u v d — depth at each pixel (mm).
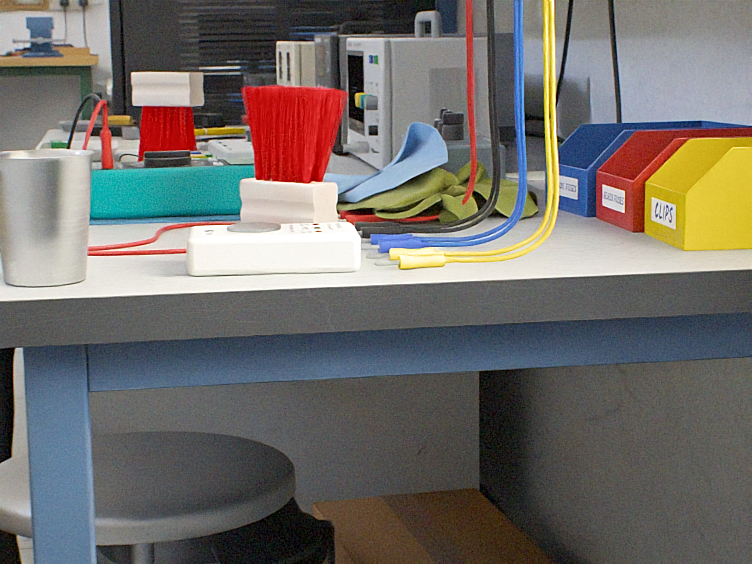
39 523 994
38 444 985
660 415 1864
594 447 2132
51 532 996
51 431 985
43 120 6295
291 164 1244
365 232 1188
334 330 977
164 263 1081
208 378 1003
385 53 1659
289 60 2194
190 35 2773
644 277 1009
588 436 2157
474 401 2359
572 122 2170
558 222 1283
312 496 2337
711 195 1102
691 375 1756
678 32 1753
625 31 1932
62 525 996
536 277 998
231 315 964
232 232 1037
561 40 2207
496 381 2676
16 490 1423
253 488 1426
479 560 2027
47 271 981
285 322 971
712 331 1061
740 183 1103
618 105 1823
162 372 997
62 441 988
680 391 1793
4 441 1985
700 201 1101
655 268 1027
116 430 2267
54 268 982
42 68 5671
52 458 988
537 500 2441
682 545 1809
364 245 1111
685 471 1788
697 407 1742
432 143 1364
